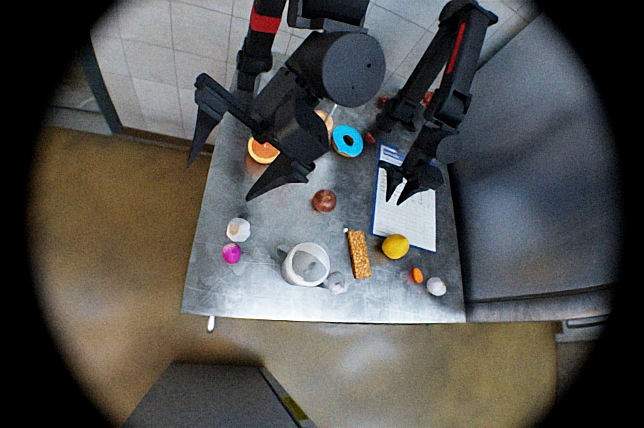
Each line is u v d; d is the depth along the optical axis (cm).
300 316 56.7
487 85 81.1
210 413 62.3
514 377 185.2
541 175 61.3
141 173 134.9
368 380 145.0
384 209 73.7
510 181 69.7
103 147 130.8
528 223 63.0
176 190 139.3
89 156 126.6
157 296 120.6
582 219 50.7
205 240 54.4
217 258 54.2
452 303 73.0
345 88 22.3
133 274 119.4
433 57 62.5
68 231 112.9
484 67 82.8
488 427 163.0
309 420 64.9
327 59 20.4
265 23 48.6
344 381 140.1
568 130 55.5
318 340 142.3
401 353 157.6
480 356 179.0
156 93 108.7
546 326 217.4
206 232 55.0
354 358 146.2
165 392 72.2
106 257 116.8
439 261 75.9
